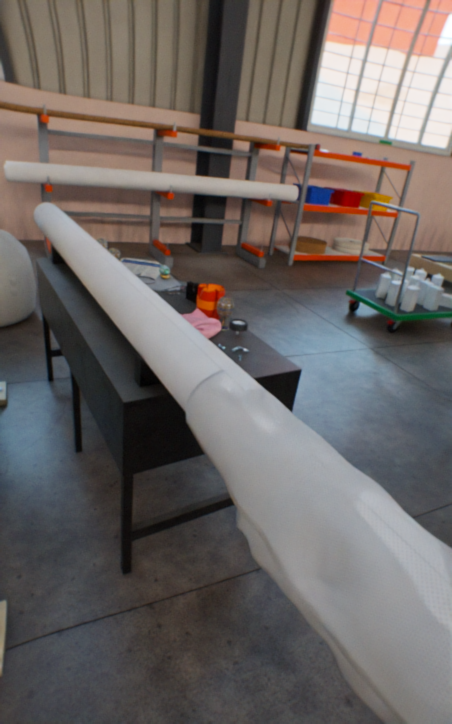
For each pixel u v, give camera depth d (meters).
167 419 1.021
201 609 1.156
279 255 5.253
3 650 0.984
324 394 2.291
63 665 0.993
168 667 1.014
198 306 1.402
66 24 3.935
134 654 1.031
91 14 3.972
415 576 0.430
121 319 1.069
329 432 1.978
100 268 1.275
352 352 2.842
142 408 0.968
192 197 4.976
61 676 0.974
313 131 5.161
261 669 1.034
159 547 1.319
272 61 4.772
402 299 3.385
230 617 1.145
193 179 3.971
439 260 4.977
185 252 4.815
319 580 0.492
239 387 0.718
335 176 5.589
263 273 4.403
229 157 4.531
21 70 3.946
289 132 5.060
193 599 1.180
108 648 1.036
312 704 0.983
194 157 4.770
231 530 1.409
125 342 1.201
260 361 1.195
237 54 4.077
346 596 0.458
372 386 2.440
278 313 3.364
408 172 4.909
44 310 1.810
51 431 1.752
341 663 0.720
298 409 2.125
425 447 1.962
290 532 0.530
